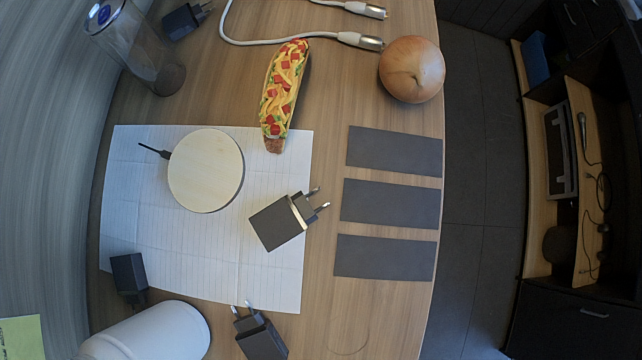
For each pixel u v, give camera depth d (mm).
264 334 248
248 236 288
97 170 300
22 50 133
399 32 331
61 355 185
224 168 288
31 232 179
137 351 144
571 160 930
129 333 156
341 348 267
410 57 245
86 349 117
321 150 304
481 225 1170
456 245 1156
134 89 319
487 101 1276
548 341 711
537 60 1102
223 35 324
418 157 301
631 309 334
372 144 304
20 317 133
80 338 235
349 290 279
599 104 848
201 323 250
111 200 293
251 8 338
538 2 921
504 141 1240
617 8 393
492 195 1193
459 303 1109
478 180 1206
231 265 282
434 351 1069
